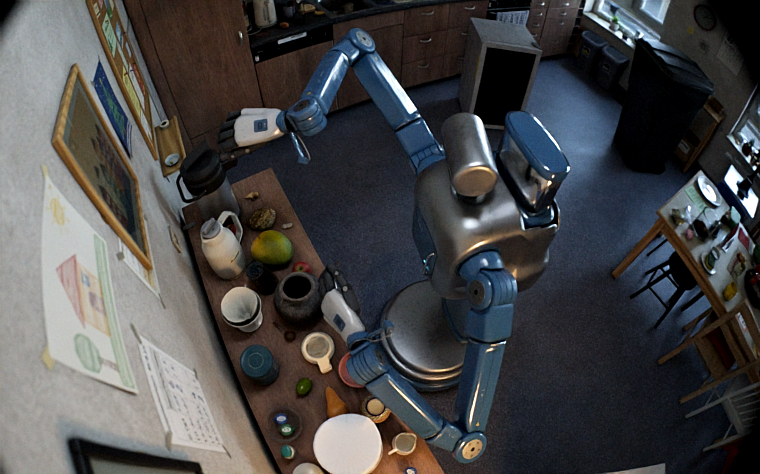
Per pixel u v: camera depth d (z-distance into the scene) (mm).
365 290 2387
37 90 428
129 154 1033
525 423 1932
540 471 1774
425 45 2959
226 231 1310
